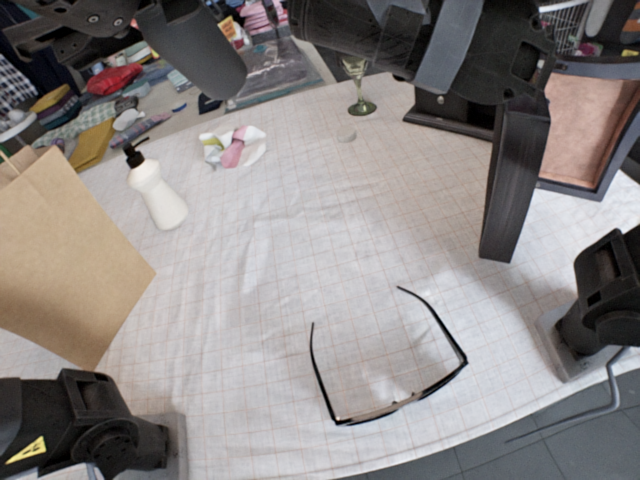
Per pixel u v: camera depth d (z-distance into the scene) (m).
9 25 1.632
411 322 0.389
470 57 0.126
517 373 0.313
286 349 0.398
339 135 0.653
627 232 0.209
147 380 0.396
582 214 0.427
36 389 0.203
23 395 0.193
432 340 0.368
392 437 0.303
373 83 0.820
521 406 0.287
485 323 0.364
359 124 0.697
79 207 0.377
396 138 0.639
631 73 0.298
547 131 0.257
